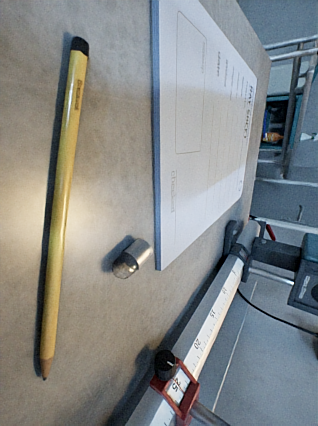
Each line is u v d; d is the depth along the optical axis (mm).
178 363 201
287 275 706
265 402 384
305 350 469
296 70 884
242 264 367
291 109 1050
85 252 109
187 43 137
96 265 118
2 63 63
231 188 322
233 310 556
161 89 124
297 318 549
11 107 68
